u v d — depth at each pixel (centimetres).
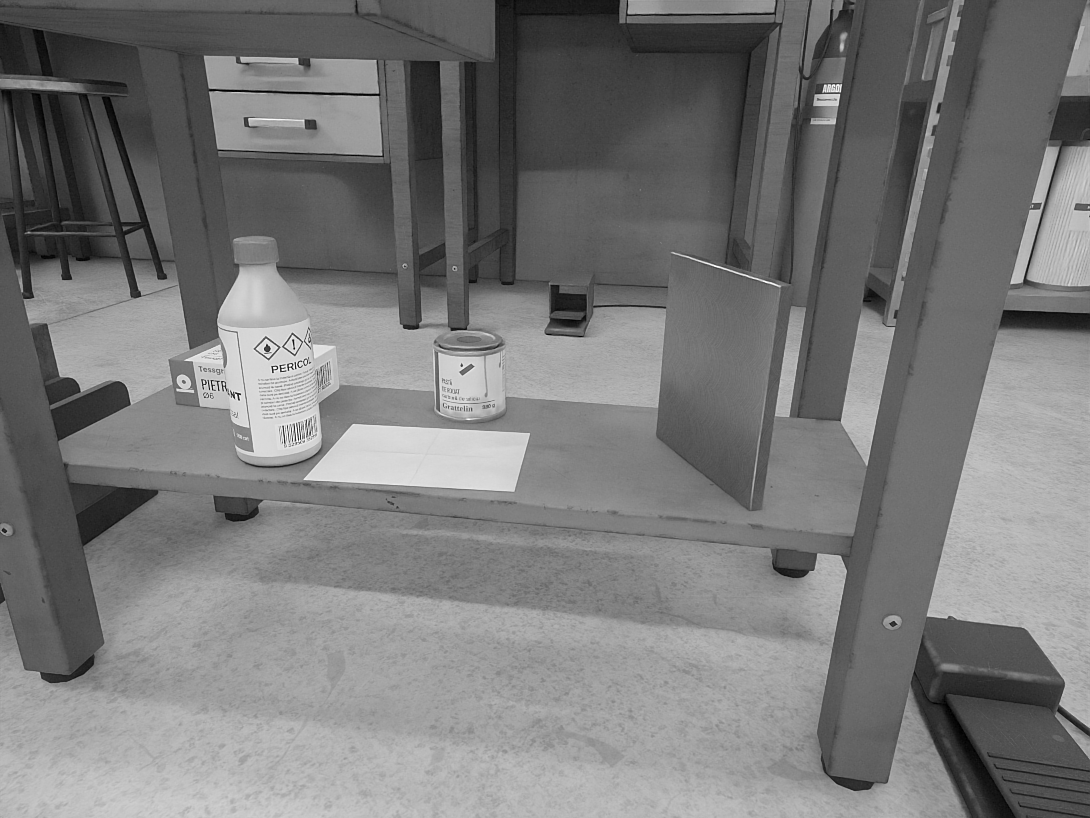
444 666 70.4
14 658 70.8
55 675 67.5
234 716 64.2
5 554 62.9
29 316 188.7
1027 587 85.3
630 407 80.1
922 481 48.5
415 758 60.3
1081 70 174.7
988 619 79.5
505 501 59.4
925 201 45.7
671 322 67.2
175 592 80.7
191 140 78.1
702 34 169.1
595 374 155.2
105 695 66.4
